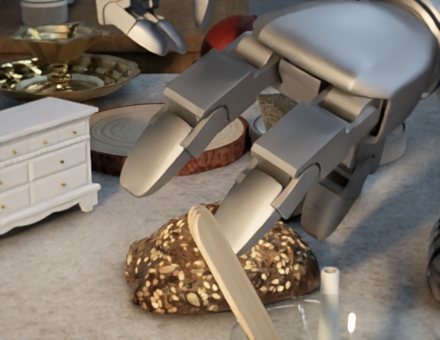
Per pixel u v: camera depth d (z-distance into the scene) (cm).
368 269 69.5
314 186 62.8
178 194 82.3
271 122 74.6
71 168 77.0
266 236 65.2
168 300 62.6
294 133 51.3
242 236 50.5
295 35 54.7
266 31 55.3
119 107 98.7
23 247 73.2
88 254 72.1
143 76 115.0
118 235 75.0
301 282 64.5
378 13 57.7
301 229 75.7
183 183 84.5
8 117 74.9
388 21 57.1
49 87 106.3
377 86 52.7
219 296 62.7
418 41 56.2
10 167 72.5
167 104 54.8
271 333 42.3
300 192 51.2
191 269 63.3
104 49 136.8
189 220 41.2
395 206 79.6
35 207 74.6
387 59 54.0
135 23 90.4
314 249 72.5
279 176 51.0
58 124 74.5
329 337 51.7
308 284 64.8
